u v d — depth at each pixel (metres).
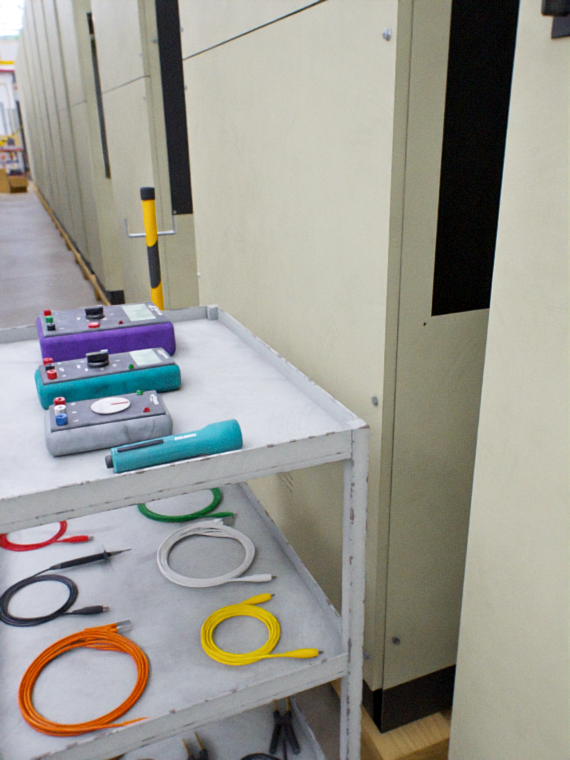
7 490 0.651
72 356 0.964
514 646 0.711
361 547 0.772
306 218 1.049
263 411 0.821
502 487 0.687
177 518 1.147
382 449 0.932
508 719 0.742
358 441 0.720
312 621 0.912
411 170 0.803
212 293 1.659
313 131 0.978
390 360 0.887
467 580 0.776
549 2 0.503
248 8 1.144
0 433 0.776
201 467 0.656
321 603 0.937
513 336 0.636
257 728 1.117
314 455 0.704
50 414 0.740
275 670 0.831
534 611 0.670
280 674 0.793
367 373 0.933
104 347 0.978
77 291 4.899
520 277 0.615
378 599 1.027
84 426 0.715
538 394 0.616
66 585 0.994
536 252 0.591
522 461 0.652
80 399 0.836
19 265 5.917
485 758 0.799
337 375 1.029
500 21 1.012
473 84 1.090
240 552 1.064
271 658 0.850
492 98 1.053
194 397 0.869
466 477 1.011
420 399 0.926
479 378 0.955
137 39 2.028
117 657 0.857
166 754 1.075
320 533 1.204
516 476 0.664
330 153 0.937
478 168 1.109
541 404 0.614
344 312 0.972
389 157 0.794
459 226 1.180
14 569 1.035
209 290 1.682
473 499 0.739
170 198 2.169
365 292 0.902
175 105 2.080
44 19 5.112
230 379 0.930
